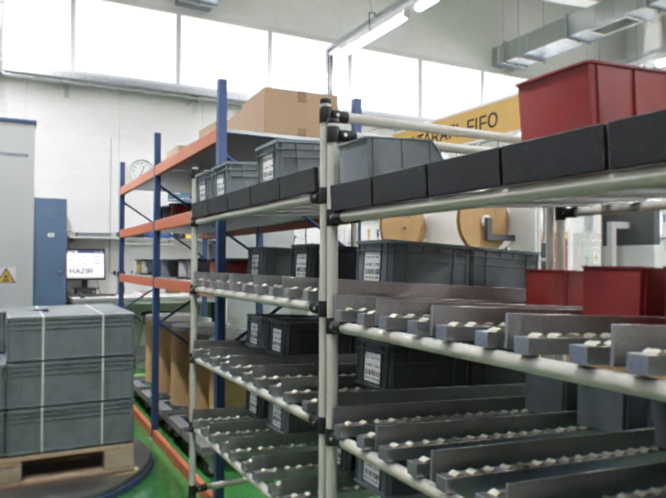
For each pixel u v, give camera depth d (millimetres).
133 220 7312
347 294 1696
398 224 4970
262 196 1998
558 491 1086
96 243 7118
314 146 1969
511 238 4201
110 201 7184
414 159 1499
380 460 1375
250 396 2787
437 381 1867
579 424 1650
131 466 3301
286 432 2432
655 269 1264
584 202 1765
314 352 2497
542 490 1068
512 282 2021
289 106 3160
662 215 10150
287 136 3105
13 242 4386
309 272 2264
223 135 2910
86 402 3214
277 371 2127
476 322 1270
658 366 806
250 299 2100
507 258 2004
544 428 1632
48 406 3132
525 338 985
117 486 3111
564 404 1708
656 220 3951
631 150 824
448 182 1162
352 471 1975
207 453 3337
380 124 1722
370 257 1894
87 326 3211
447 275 1896
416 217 5052
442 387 1839
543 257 4621
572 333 1051
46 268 6410
